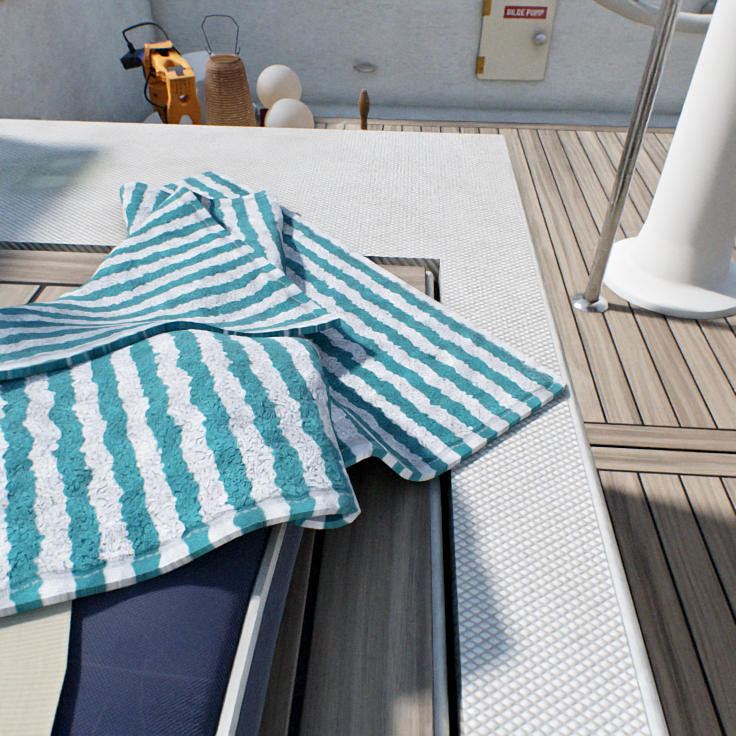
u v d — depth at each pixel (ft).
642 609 2.434
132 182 1.690
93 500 0.764
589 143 5.740
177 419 0.824
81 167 1.927
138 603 0.692
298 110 4.820
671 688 2.218
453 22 5.956
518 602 0.888
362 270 1.488
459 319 1.348
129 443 0.824
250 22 6.072
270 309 1.277
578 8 5.818
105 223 1.674
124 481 0.784
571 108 6.349
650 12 3.786
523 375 1.217
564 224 4.641
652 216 3.889
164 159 1.972
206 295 1.287
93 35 4.960
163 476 0.779
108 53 5.227
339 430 0.923
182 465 0.780
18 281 1.476
